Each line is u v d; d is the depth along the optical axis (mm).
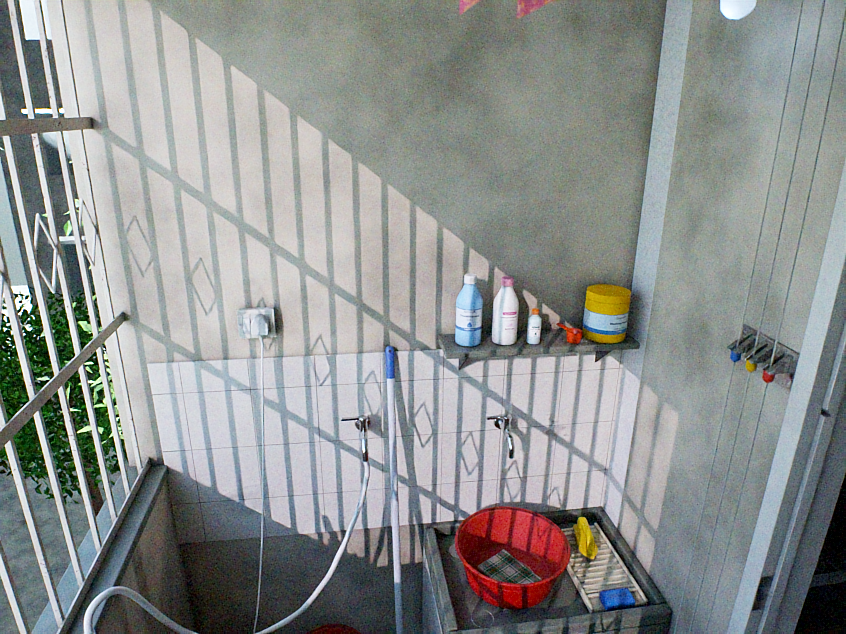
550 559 1873
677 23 1523
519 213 1709
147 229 1571
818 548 1275
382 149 1591
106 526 1533
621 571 1855
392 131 1579
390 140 1586
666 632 1687
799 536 1235
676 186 1572
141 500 1641
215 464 1832
